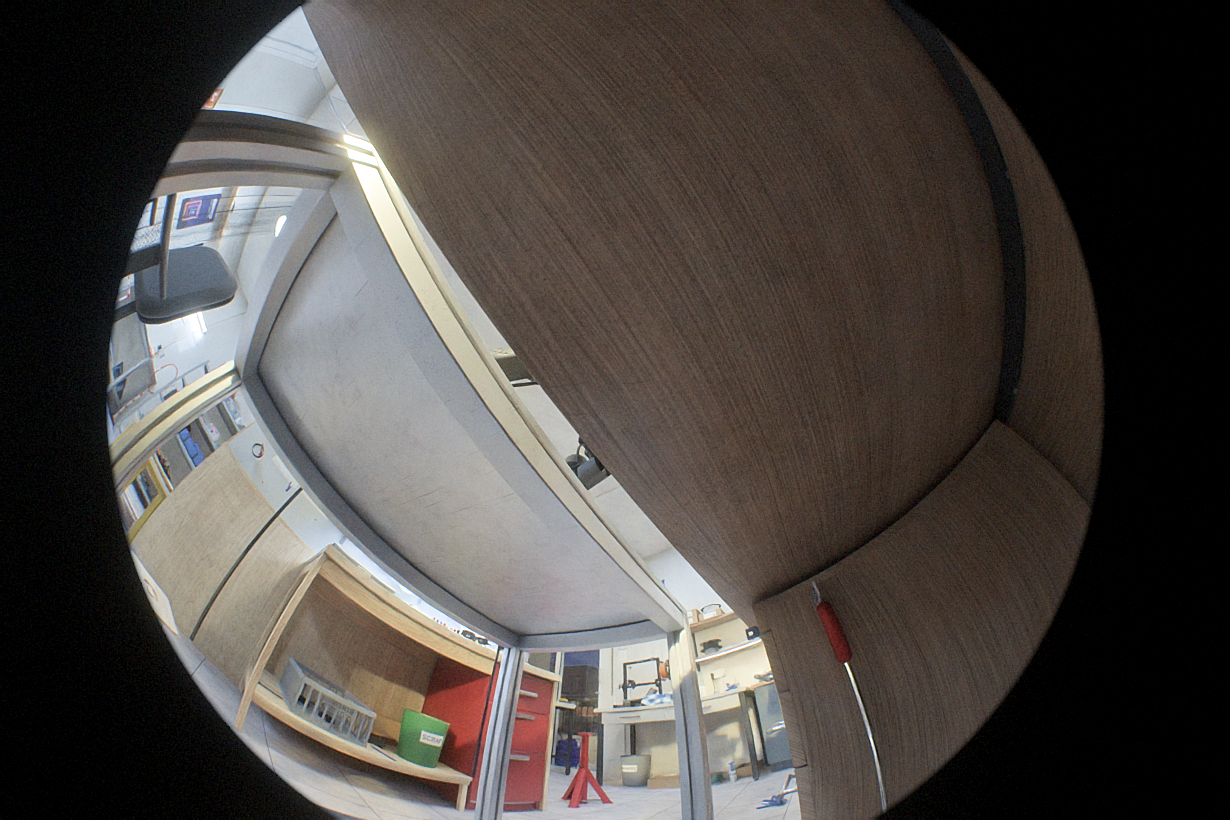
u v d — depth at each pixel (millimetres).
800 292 170
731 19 69
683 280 171
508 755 261
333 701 363
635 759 1008
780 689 209
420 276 189
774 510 264
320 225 160
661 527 271
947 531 195
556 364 198
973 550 138
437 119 116
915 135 82
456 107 113
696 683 324
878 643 170
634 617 458
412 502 327
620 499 2778
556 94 115
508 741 292
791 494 254
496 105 116
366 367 241
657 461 233
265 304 168
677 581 2709
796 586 325
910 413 212
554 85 111
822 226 146
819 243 152
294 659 355
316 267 189
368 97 91
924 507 252
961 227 111
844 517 280
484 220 154
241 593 338
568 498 275
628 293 176
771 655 260
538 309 181
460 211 150
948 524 199
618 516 2892
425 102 107
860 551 293
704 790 127
